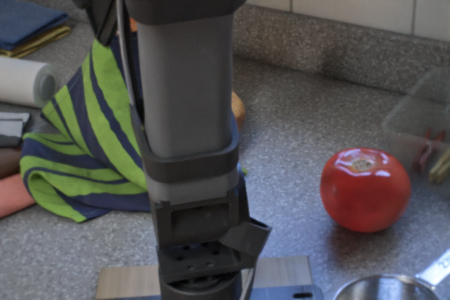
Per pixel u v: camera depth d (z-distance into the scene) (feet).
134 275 2.495
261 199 2.833
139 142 1.934
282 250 2.608
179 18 1.569
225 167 1.917
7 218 2.823
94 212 2.807
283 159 3.025
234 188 2.015
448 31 3.180
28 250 2.676
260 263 2.509
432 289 2.192
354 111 3.275
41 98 3.383
